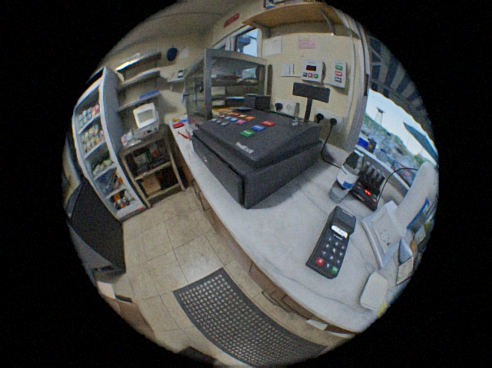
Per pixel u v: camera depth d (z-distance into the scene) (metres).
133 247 0.745
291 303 0.263
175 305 0.445
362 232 0.218
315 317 0.158
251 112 0.455
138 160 1.098
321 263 0.157
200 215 1.273
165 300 0.446
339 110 0.400
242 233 0.245
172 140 1.562
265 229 0.254
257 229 0.254
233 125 0.377
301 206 0.307
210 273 0.792
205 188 0.345
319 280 0.151
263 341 0.246
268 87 0.654
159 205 1.298
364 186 0.336
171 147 1.608
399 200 0.223
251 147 0.269
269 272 0.179
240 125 0.368
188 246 0.964
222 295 0.640
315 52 0.298
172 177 1.491
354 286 0.108
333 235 0.204
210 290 0.662
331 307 0.090
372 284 0.081
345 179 0.260
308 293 0.133
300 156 0.338
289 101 0.559
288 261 0.194
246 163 0.265
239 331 0.352
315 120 0.497
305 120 0.373
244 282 0.757
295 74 0.462
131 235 0.848
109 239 0.465
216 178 0.351
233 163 0.264
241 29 0.460
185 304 0.486
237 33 0.516
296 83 0.344
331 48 0.218
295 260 0.194
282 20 0.203
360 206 0.295
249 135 0.304
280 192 0.347
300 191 0.352
